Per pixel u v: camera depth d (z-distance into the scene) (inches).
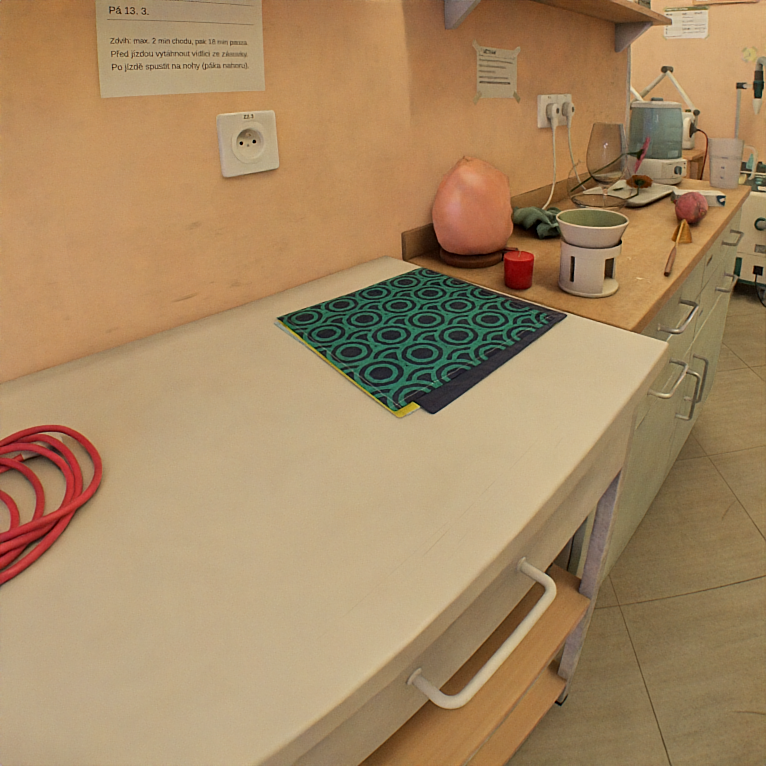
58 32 16.86
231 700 6.53
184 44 20.91
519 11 40.24
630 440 20.66
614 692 26.81
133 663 6.91
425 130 33.60
